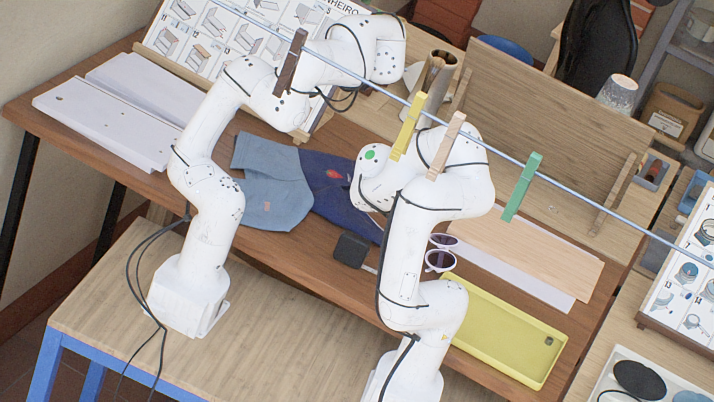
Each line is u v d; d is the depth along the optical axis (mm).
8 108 2726
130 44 3086
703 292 2814
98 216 3539
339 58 2392
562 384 2582
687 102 5212
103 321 2471
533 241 2931
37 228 3216
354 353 2632
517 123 3128
